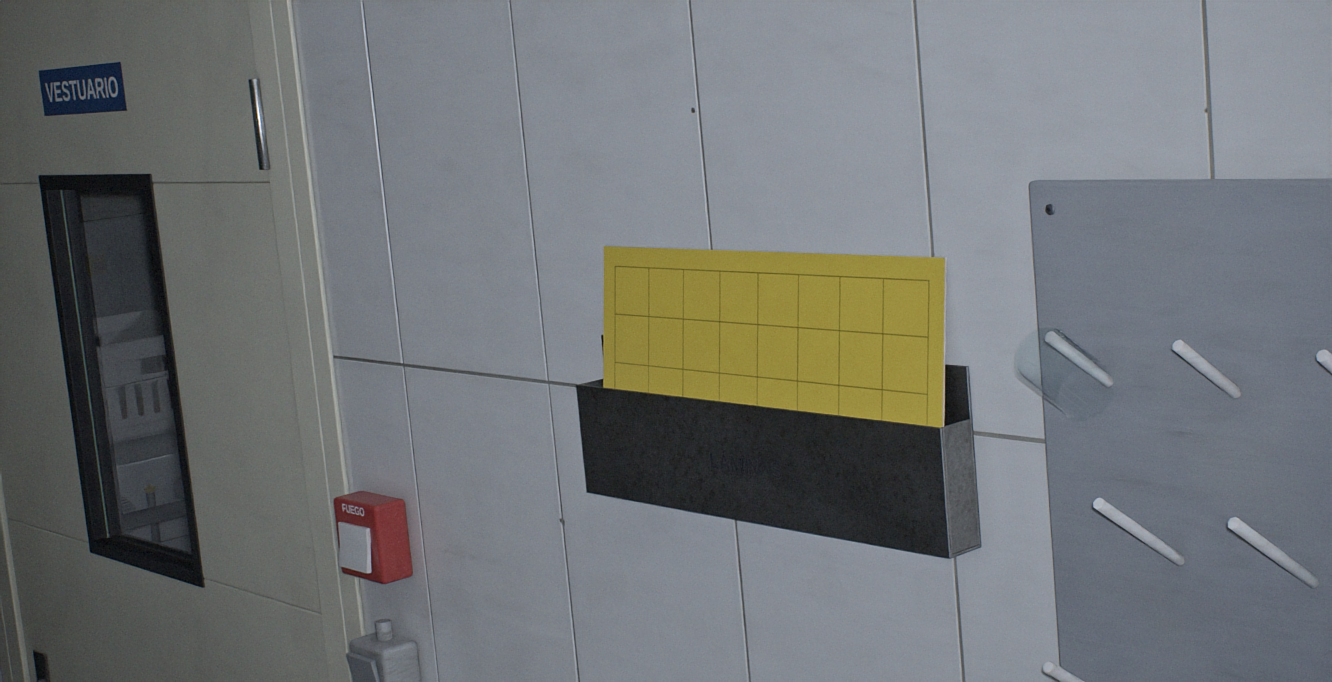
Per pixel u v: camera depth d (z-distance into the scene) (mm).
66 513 2800
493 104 1884
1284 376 1271
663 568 1805
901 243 1520
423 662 2145
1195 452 1332
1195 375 1321
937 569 1548
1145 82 1330
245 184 2265
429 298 2020
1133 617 1394
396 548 2110
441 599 2096
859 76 1524
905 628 1585
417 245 2021
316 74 2112
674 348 1723
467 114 1919
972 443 1495
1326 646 1280
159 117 2395
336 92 2088
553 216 1842
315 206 2158
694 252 1699
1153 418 1353
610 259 1784
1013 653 1503
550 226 1848
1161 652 1380
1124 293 1354
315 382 2209
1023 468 1466
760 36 1598
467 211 1945
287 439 2288
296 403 2247
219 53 2260
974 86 1441
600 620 1891
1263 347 1279
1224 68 1283
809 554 1656
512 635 2007
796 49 1570
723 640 1758
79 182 2585
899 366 1526
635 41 1715
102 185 2535
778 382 1627
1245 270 1279
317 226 2159
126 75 2442
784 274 1617
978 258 1465
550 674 1968
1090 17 1355
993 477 1489
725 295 1671
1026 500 1468
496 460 1978
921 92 1482
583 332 1837
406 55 1980
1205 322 1309
